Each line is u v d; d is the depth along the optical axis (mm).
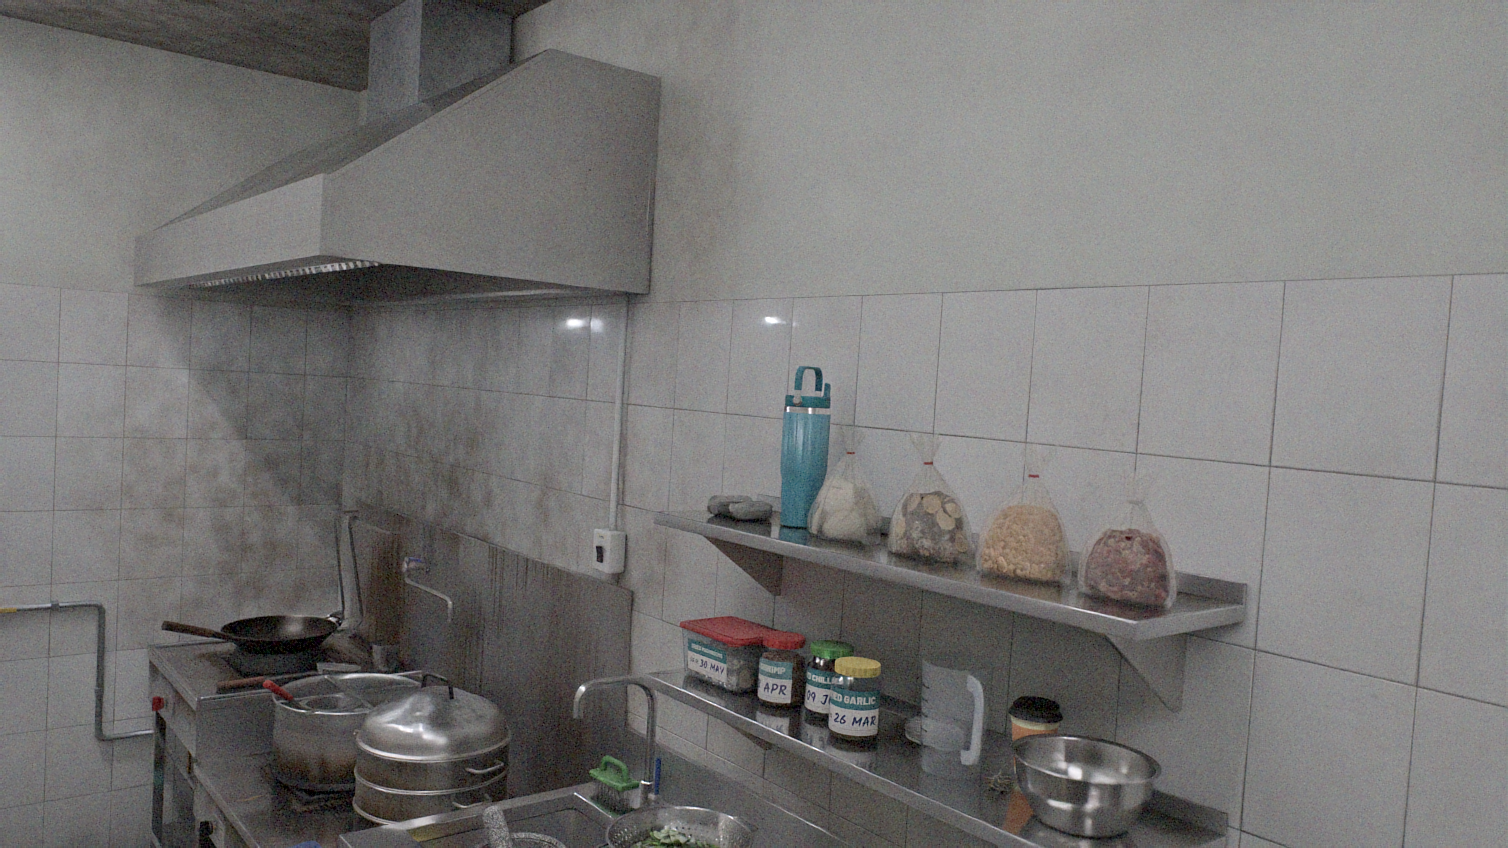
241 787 3036
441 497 3571
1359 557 1388
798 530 1981
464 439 3444
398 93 3155
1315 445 1432
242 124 3983
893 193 2028
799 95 2238
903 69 2014
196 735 3195
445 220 2311
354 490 4198
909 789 1610
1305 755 1434
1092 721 1682
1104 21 1689
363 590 4047
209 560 4019
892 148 2032
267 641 3491
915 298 1981
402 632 3752
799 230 2230
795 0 2253
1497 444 1273
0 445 3594
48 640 3719
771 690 1964
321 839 2739
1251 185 1505
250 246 2538
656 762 2412
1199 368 1558
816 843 2126
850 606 2095
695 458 2492
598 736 2754
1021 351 1798
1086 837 1470
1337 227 1416
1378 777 1365
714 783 2381
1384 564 1365
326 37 3539
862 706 1797
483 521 3329
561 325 2981
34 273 3619
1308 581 1436
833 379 2144
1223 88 1538
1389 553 1361
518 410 3166
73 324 3699
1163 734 1590
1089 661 1688
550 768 2940
